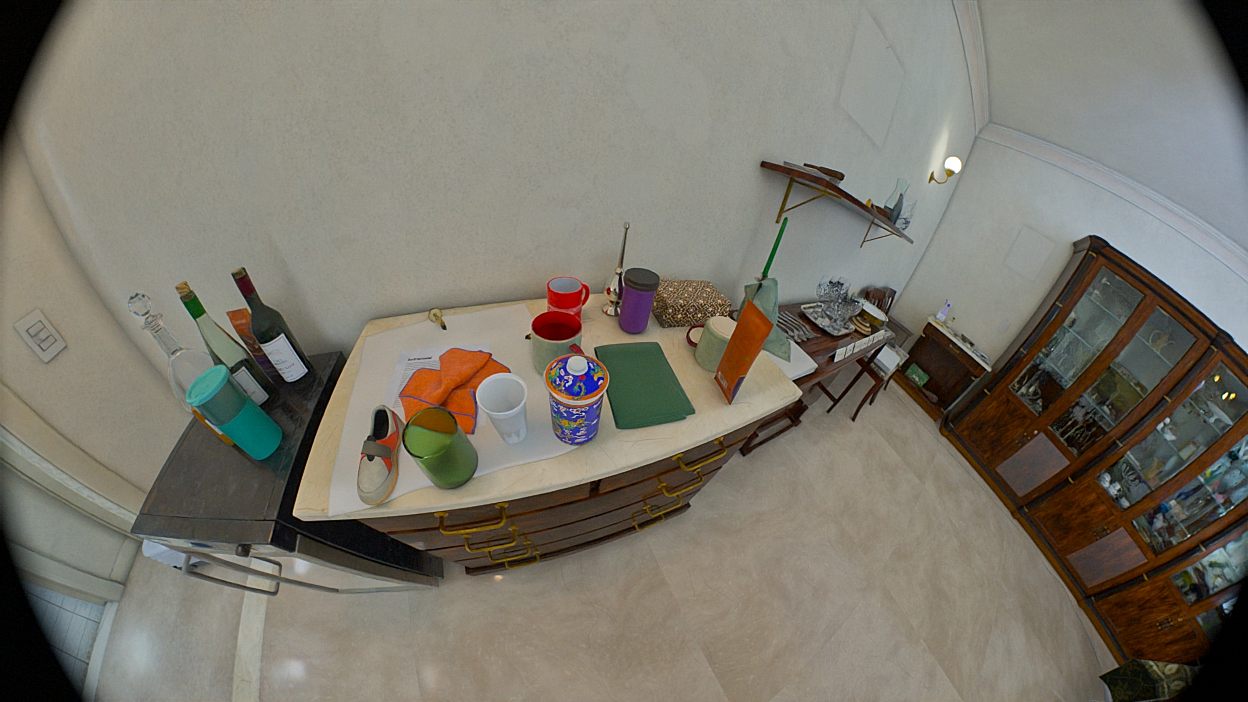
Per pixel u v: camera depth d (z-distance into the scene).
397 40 0.222
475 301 0.631
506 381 0.357
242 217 0.218
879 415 1.787
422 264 0.512
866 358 1.627
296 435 0.285
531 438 0.384
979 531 0.836
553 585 0.771
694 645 0.635
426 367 0.440
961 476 1.249
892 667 0.412
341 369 0.463
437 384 0.406
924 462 1.387
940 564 0.746
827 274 1.249
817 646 0.580
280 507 0.190
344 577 0.462
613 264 0.735
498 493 0.306
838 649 0.549
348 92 0.234
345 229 0.375
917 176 1.077
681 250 0.794
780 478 1.290
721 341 0.527
